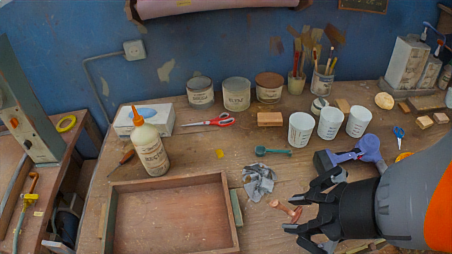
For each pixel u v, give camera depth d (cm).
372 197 19.9
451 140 12.9
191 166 75.3
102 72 96.8
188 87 92.3
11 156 76.0
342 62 103.8
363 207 20.3
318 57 101.4
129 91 105.9
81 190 114.0
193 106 96.8
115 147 83.9
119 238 56.1
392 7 81.7
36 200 65.5
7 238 52.1
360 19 87.4
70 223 85.5
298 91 98.0
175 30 88.0
